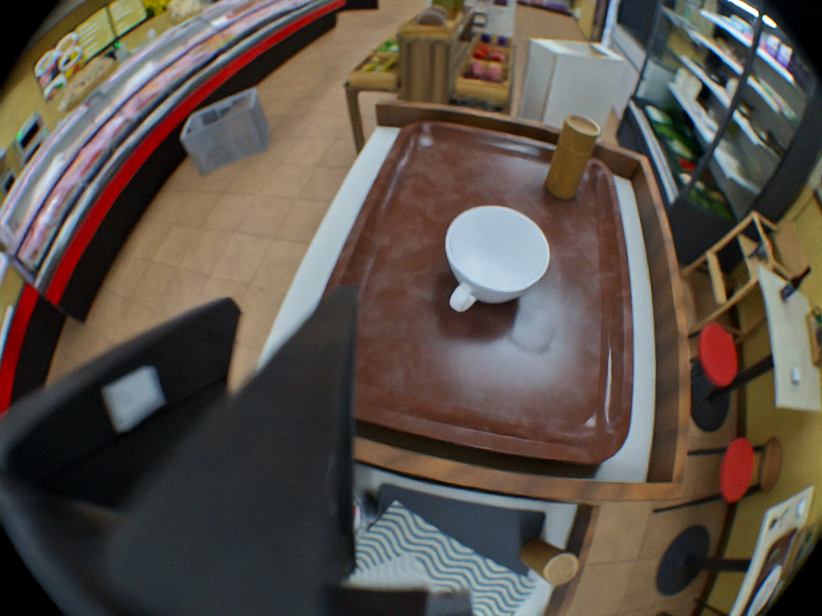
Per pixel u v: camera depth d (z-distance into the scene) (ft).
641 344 1.082
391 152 1.417
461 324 1.099
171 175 7.347
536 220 1.293
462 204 1.335
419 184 1.394
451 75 4.737
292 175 6.773
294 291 1.225
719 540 2.859
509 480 0.780
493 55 4.506
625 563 3.173
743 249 3.530
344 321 0.217
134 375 0.176
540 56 4.365
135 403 0.172
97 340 5.071
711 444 3.828
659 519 3.420
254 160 7.171
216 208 6.484
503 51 4.944
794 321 2.233
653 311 1.143
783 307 2.343
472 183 1.392
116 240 5.936
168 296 5.489
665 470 0.774
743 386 4.003
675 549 3.031
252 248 5.887
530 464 0.925
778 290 2.460
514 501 1.366
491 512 1.339
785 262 2.875
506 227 1.105
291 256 5.754
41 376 4.308
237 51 6.962
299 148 7.236
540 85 4.878
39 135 4.649
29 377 3.807
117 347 0.189
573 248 1.228
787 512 1.122
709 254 4.373
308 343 0.181
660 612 2.452
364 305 1.140
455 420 0.935
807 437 1.742
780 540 0.920
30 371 3.869
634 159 1.379
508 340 1.068
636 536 3.365
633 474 0.870
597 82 4.718
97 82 3.780
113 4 4.481
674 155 4.979
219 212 6.414
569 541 1.227
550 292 1.143
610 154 1.419
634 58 5.974
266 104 8.586
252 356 4.919
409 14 13.127
